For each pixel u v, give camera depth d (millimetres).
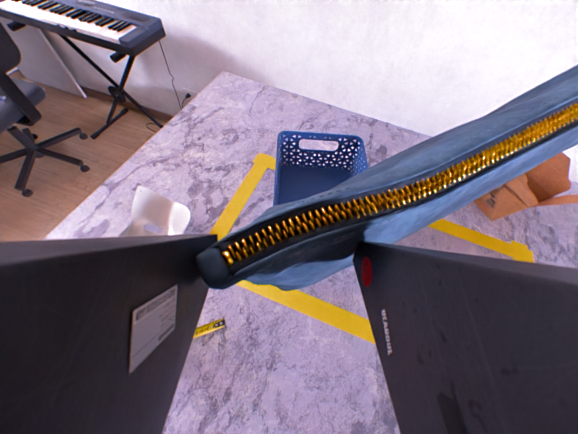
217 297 490
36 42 1749
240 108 790
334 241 82
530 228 640
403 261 63
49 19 1183
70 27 1175
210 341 450
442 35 1016
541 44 938
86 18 1195
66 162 1719
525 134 88
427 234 605
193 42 1413
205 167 656
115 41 1151
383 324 72
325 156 648
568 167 540
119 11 1249
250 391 417
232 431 389
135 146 1845
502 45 978
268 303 492
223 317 463
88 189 1623
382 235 106
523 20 905
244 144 710
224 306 483
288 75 1376
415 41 1062
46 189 1597
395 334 65
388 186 80
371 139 766
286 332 468
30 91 1377
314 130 765
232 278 70
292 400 416
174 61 1558
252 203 610
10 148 1741
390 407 422
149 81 1763
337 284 523
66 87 2041
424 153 96
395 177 81
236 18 1233
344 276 533
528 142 89
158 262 50
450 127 1299
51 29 1221
